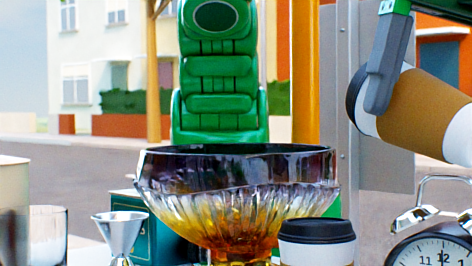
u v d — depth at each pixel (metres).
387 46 0.546
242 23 1.118
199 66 1.188
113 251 0.868
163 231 0.959
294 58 1.361
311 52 1.352
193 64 1.186
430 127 0.547
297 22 1.353
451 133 0.538
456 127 0.536
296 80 1.359
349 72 1.796
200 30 1.129
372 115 0.582
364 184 1.827
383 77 0.548
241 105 1.219
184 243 0.981
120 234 0.853
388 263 0.584
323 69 1.901
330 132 1.894
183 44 1.168
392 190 1.772
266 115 1.237
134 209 0.978
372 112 0.555
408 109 0.559
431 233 0.560
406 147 0.576
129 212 0.905
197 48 1.173
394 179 1.766
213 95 1.216
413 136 0.559
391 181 1.773
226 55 1.188
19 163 0.860
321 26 1.900
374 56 0.562
